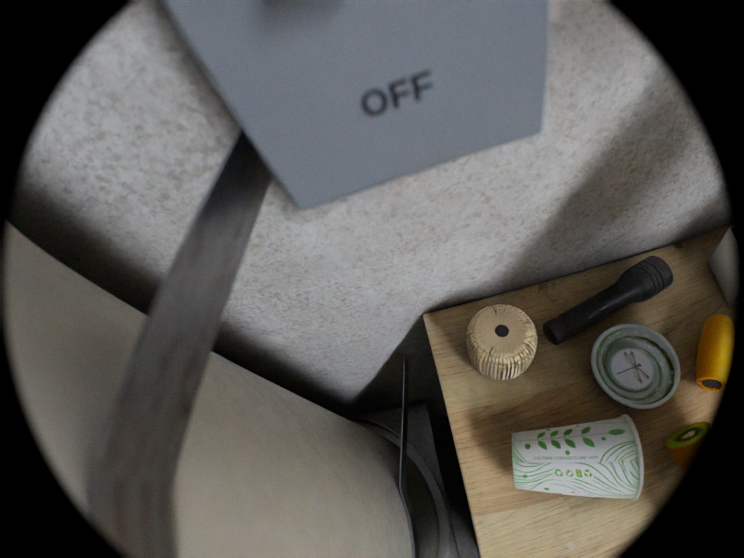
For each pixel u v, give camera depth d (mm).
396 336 504
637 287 341
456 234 324
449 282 395
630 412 311
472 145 160
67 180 212
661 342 317
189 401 132
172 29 152
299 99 131
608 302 348
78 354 119
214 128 204
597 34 176
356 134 148
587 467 250
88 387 114
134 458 104
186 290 137
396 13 109
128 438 104
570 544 267
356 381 656
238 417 207
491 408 360
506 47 122
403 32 114
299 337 464
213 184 158
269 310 395
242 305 378
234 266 169
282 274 340
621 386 319
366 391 722
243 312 391
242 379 272
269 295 369
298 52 116
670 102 217
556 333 354
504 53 124
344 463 326
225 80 120
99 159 205
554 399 344
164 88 177
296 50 115
